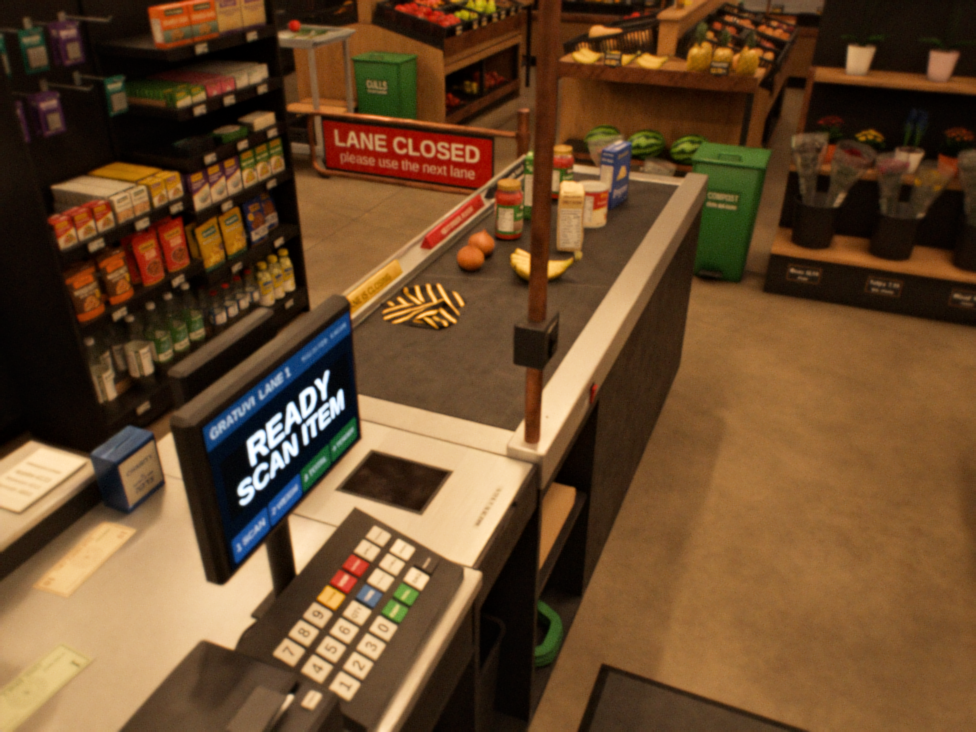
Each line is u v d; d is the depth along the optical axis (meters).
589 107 5.494
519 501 1.429
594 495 2.078
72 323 2.632
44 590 1.230
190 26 2.875
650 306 2.304
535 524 1.579
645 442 2.788
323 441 1.106
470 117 6.993
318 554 1.186
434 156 3.382
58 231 2.535
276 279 3.662
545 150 1.237
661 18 5.062
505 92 7.419
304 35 5.467
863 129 4.110
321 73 6.617
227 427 0.902
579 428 1.747
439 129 3.309
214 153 3.074
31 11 2.641
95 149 2.980
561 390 1.673
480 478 1.467
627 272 2.177
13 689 1.080
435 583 1.208
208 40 2.939
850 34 3.939
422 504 1.406
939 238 3.980
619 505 2.519
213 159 3.075
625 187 2.713
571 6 8.611
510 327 1.961
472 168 3.340
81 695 1.074
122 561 1.285
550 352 1.408
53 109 2.594
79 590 1.232
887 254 3.860
